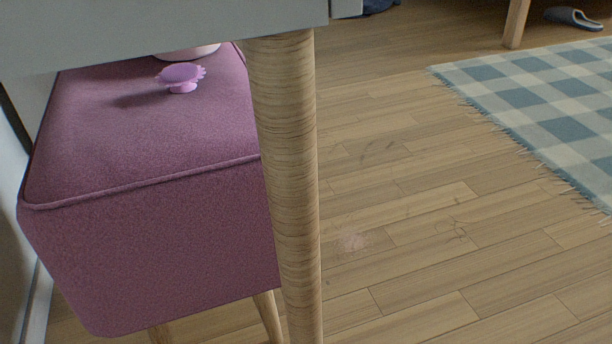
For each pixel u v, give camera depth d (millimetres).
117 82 587
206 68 591
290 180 271
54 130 470
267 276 542
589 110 1306
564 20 1933
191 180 430
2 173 790
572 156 1121
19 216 403
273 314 684
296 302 352
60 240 411
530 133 1221
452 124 1287
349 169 1131
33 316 744
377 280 837
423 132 1259
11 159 844
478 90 1445
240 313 791
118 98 535
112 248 436
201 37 199
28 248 821
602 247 874
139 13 184
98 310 478
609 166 1079
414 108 1377
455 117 1319
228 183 441
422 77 1558
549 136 1201
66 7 173
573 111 1305
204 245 476
